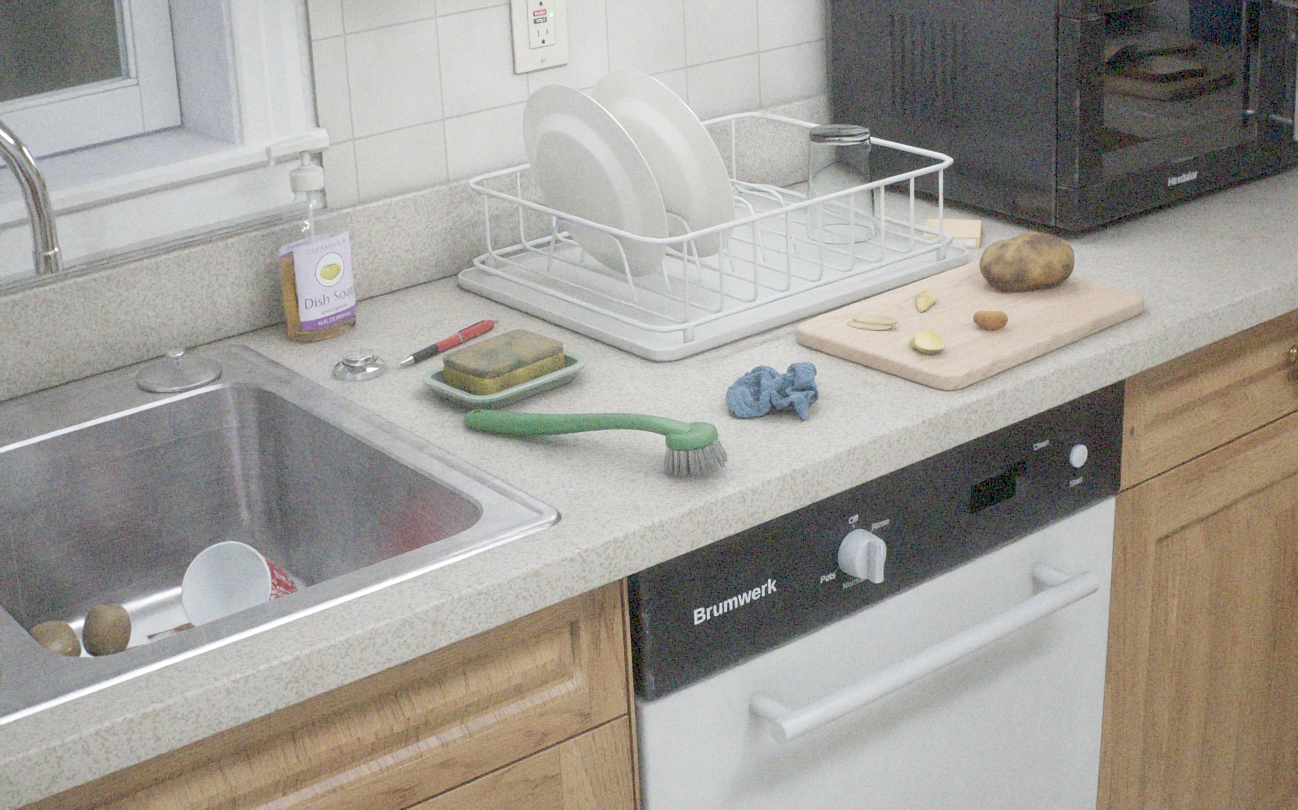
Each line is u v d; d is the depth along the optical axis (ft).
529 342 5.838
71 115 6.275
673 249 6.690
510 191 6.906
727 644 5.349
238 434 5.991
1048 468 6.042
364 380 5.940
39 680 4.254
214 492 6.009
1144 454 6.427
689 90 7.342
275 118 6.279
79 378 6.048
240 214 6.291
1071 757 6.598
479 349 5.800
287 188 6.375
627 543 4.897
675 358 5.967
